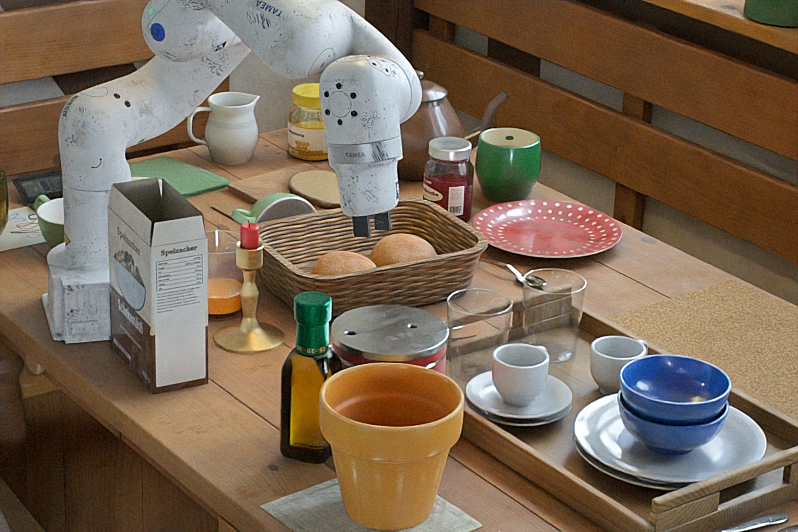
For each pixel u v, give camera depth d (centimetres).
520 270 253.7
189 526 311.9
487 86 344.2
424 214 255.4
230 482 200.7
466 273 242.9
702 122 301.7
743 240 306.3
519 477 203.6
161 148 335.7
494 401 213.8
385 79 200.8
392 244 245.5
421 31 357.8
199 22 211.1
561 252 257.4
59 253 234.7
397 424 198.5
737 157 303.6
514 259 257.0
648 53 308.4
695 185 305.9
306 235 250.0
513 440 204.2
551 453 206.9
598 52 318.1
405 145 277.4
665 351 225.2
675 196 310.2
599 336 233.3
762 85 289.6
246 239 226.0
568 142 329.2
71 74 320.4
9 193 272.9
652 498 198.8
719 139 306.0
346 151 201.2
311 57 202.6
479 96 346.7
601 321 232.5
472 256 241.9
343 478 191.5
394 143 202.3
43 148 316.8
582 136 325.8
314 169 282.5
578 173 336.0
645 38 308.2
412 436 185.4
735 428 208.5
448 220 250.8
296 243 249.5
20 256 252.7
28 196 269.9
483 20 341.2
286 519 194.0
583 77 329.6
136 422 212.2
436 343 204.4
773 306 243.8
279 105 347.4
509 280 250.6
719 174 301.0
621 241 263.9
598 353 217.3
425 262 237.7
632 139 315.8
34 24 308.2
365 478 189.1
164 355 217.0
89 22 313.9
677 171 308.6
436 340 205.1
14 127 312.4
